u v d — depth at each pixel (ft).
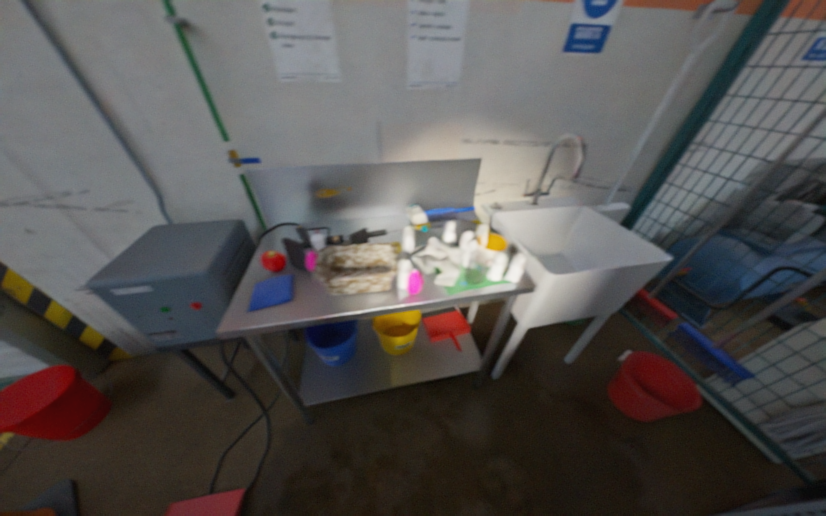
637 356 4.369
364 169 3.385
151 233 3.104
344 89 2.891
